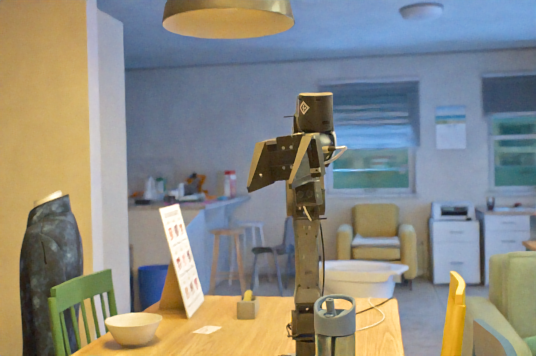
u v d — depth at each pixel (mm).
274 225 7183
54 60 3232
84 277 2078
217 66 7271
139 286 5209
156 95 7408
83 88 3206
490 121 6871
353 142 7096
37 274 2177
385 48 6548
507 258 2719
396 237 6431
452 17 5237
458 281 1842
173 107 7374
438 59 6832
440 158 6845
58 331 1868
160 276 5108
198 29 1748
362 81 6921
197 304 2140
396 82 6915
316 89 7073
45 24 3237
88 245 3215
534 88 6633
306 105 1103
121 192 3788
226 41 6008
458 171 6814
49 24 3234
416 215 6900
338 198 7049
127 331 1645
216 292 6287
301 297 1385
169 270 2127
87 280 2095
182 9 1479
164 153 7402
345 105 6978
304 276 1395
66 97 3223
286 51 6591
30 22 3252
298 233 1404
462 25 5547
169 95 7380
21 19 3261
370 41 6164
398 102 6879
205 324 1921
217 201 6001
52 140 3241
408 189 6997
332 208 7062
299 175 1002
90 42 3234
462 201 6676
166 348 1670
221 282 6839
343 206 7040
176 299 2127
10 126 3282
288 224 5708
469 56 6774
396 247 6155
